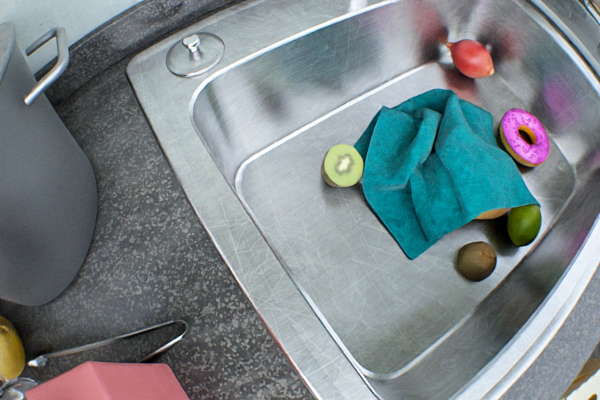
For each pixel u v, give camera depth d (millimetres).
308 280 461
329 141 535
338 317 442
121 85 375
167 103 358
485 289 446
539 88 512
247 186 511
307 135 539
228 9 412
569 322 261
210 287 290
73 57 337
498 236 474
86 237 292
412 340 427
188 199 317
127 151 341
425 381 330
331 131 541
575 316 262
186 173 325
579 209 401
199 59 370
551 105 504
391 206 491
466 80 583
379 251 473
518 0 449
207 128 403
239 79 396
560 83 457
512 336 267
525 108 563
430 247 472
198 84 366
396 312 442
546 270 339
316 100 510
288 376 262
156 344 271
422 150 458
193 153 334
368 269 464
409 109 541
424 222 455
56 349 264
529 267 408
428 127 471
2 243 180
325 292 454
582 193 448
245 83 407
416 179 470
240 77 395
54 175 233
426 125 471
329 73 478
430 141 464
